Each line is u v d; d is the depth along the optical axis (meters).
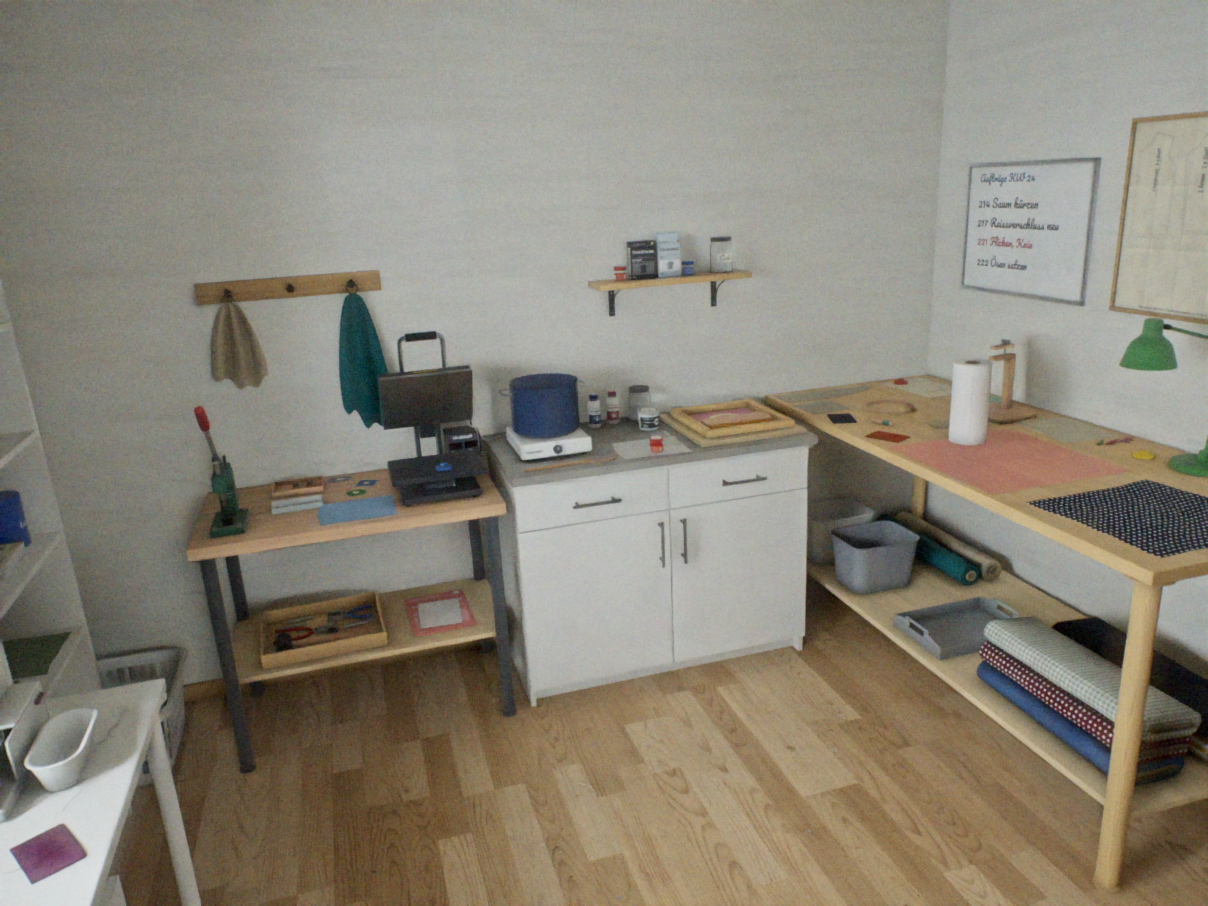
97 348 2.955
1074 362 3.123
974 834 2.490
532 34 3.076
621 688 3.283
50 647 2.430
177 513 3.169
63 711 1.828
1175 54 2.618
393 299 3.182
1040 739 2.521
